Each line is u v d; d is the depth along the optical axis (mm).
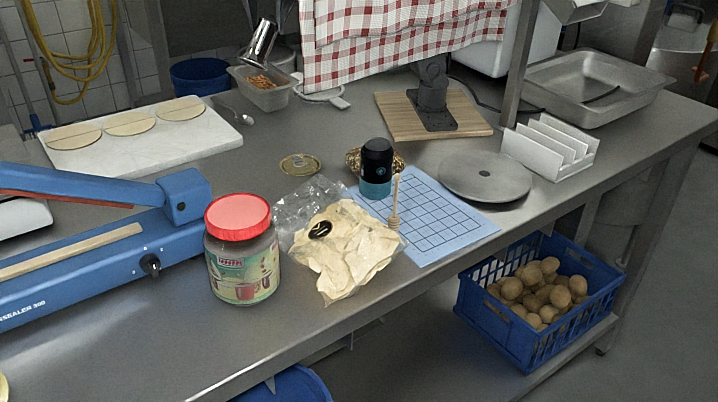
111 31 2545
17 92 2661
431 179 1063
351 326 796
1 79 2595
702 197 2657
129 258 784
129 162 1053
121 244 794
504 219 971
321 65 886
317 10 777
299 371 1220
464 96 1346
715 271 2230
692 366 1844
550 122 1167
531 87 1307
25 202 864
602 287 1721
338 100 1311
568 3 1246
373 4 828
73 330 744
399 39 957
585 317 1613
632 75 1407
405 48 975
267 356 719
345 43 889
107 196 750
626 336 1941
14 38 2547
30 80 2670
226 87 2633
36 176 682
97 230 818
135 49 2896
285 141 1171
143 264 788
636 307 2056
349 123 1244
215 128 1171
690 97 1681
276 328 757
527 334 1496
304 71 866
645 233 1571
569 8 1248
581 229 1854
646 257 1606
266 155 1123
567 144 1105
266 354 721
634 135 1236
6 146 938
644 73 1384
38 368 694
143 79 2997
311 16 829
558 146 1078
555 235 1805
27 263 745
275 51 2835
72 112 2858
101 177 756
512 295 1679
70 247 774
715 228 2461
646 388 1768
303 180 1053
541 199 1024
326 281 795
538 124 1146
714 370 1833
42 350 716
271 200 997
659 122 1292
